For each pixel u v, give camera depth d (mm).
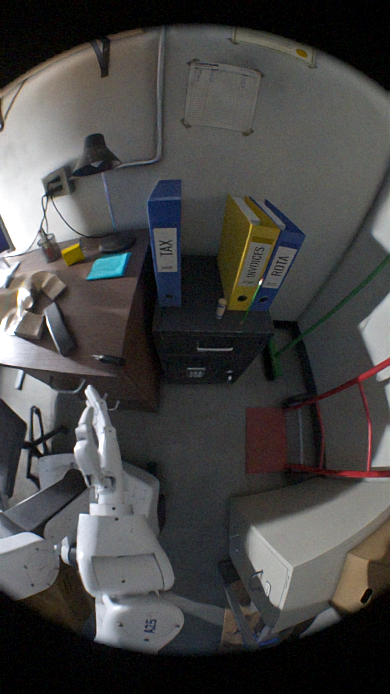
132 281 479
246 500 684
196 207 587
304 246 705
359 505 270
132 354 489
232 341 631
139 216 606
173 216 339
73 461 550
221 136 332
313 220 575
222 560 514
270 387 1098
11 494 306
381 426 445
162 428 950
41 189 386
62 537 185
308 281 902
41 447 782
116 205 548
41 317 366
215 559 520
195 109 241
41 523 161
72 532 325
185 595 319
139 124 276
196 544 586
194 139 346
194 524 663
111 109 198
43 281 479
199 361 787
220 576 391
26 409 889
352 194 403
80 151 312
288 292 996
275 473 821
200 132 322
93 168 248
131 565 74
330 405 834
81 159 187
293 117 210
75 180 410
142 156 389
